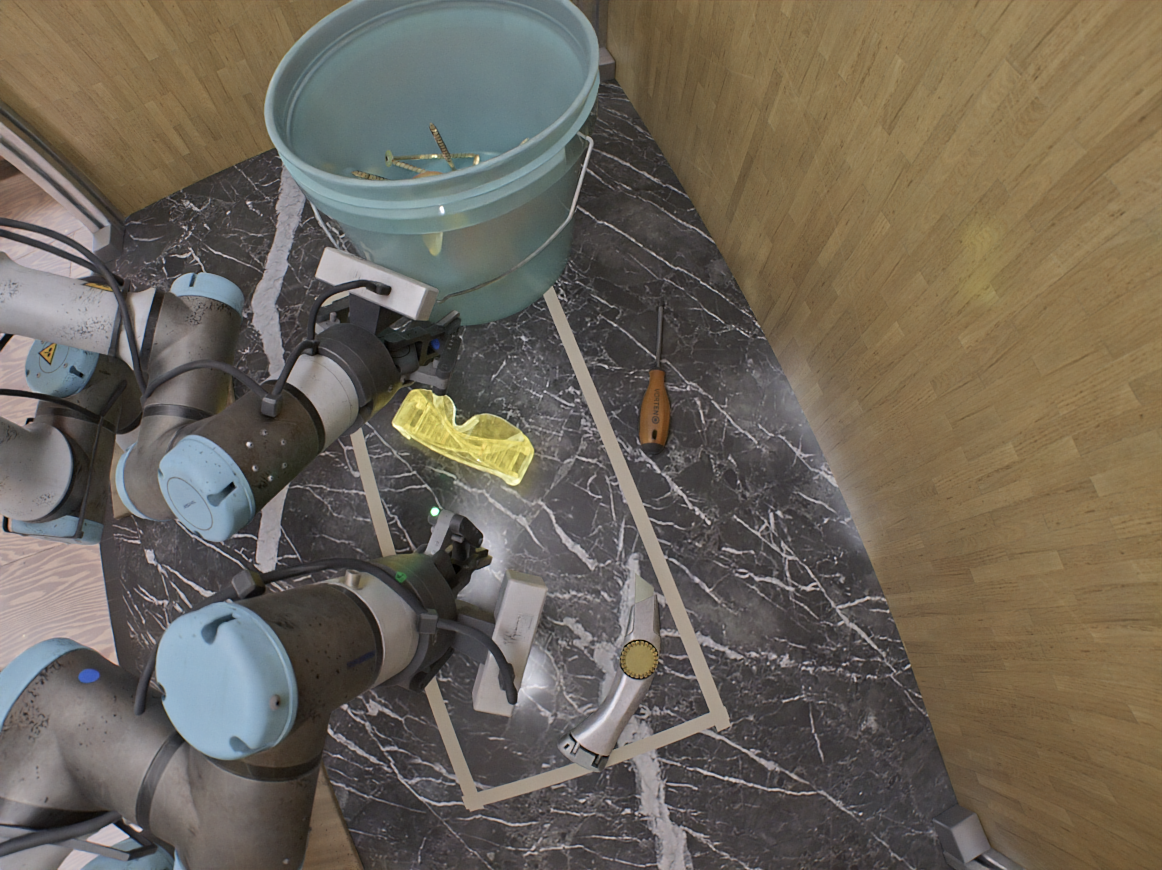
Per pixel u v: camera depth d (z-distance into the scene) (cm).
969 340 36.9
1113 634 29.3
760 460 64.7
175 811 20.8
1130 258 22.7
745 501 63.2
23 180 192.1
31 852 20.3
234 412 33.4
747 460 64.7
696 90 62.1
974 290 34.8
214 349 39.5
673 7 58.2
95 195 70.3
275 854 21.6
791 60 43.9
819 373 60.0
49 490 41.0
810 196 50.1
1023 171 27.1
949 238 35.4
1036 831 40.3
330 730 55.7
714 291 71.5
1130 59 20.1
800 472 64.2
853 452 58.2
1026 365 32.1
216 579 60.8
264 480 32.8
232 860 20.5
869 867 49.7
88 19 51.4
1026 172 26.9
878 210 41.8
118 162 69.0
